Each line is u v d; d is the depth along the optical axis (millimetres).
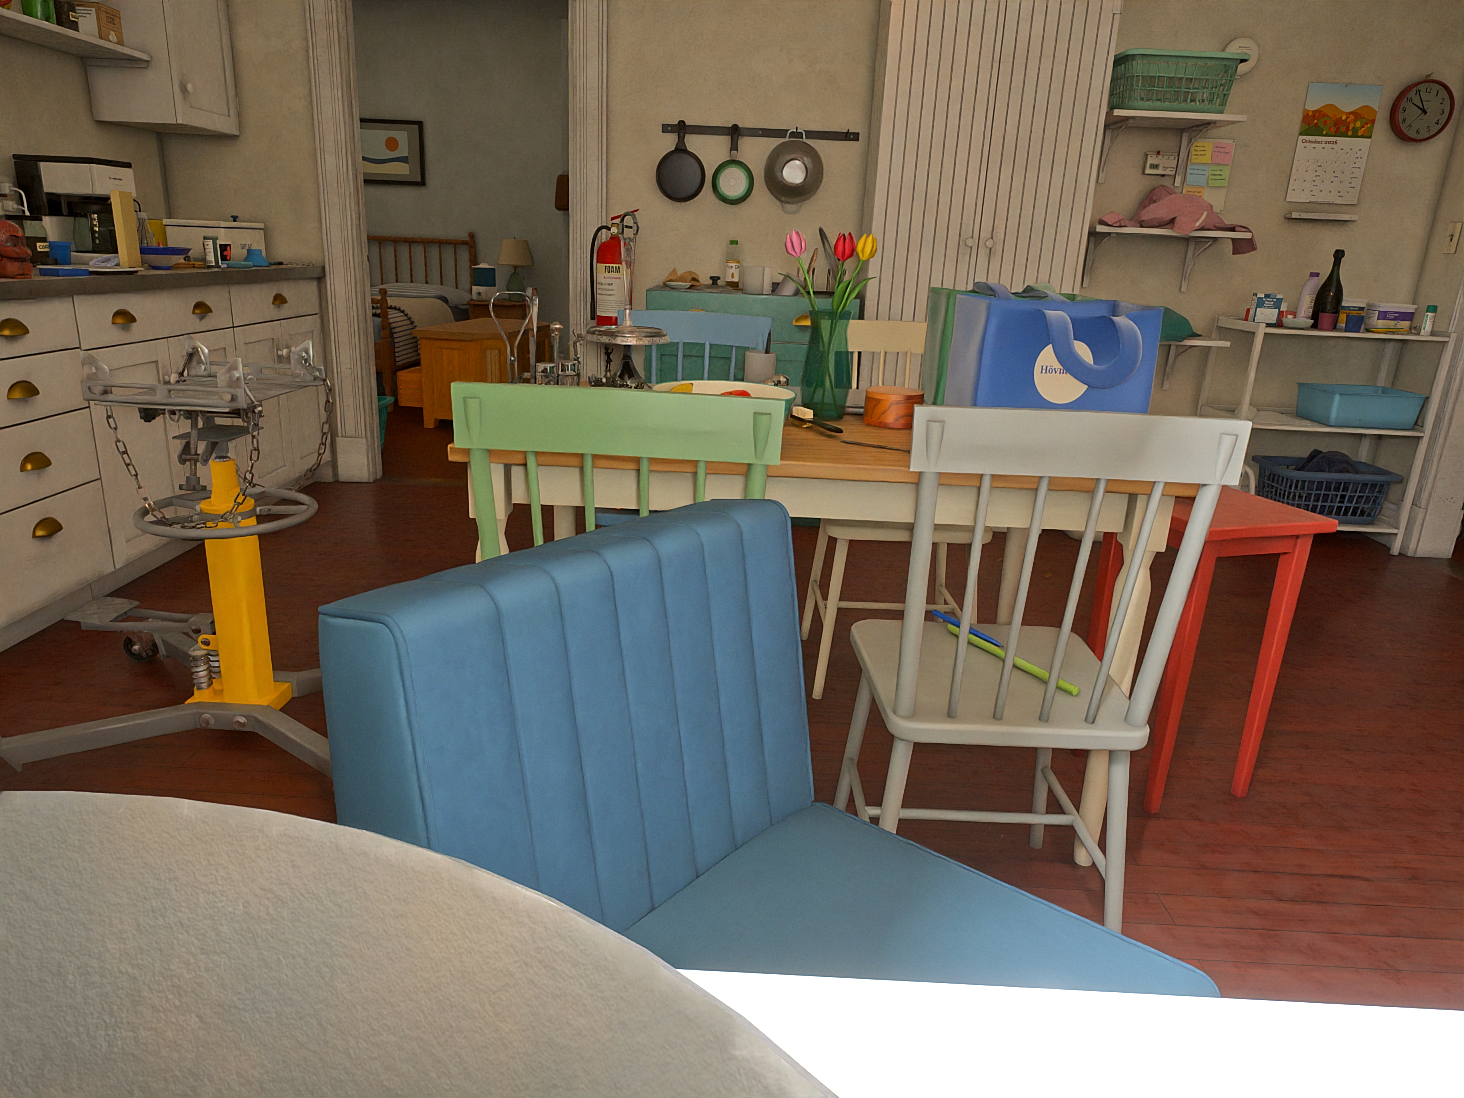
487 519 1252
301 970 126
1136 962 912
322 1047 125
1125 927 1629
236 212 3939
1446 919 1686
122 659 2445
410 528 3626
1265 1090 192
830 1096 91
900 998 212
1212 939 1609
